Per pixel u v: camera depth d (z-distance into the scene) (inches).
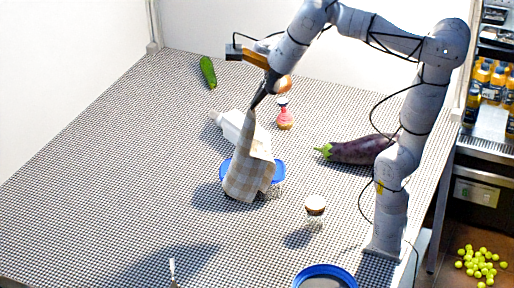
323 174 94.42
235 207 89.83
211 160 97.26
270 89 71.23
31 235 86.78
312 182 93.22
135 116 105.74
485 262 125.61
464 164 124.99
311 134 101.30
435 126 102.10
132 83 112.77
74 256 83.89
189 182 93.79
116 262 82.99
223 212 89.16
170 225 87.57
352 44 106.28
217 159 97.40
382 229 80.81
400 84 106.76
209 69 112.31
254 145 76.34
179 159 97.59
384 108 105.86
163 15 117.91
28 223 88.43
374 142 92.43
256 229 86.69
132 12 113.21
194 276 81.03
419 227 86.31
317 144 99.47
